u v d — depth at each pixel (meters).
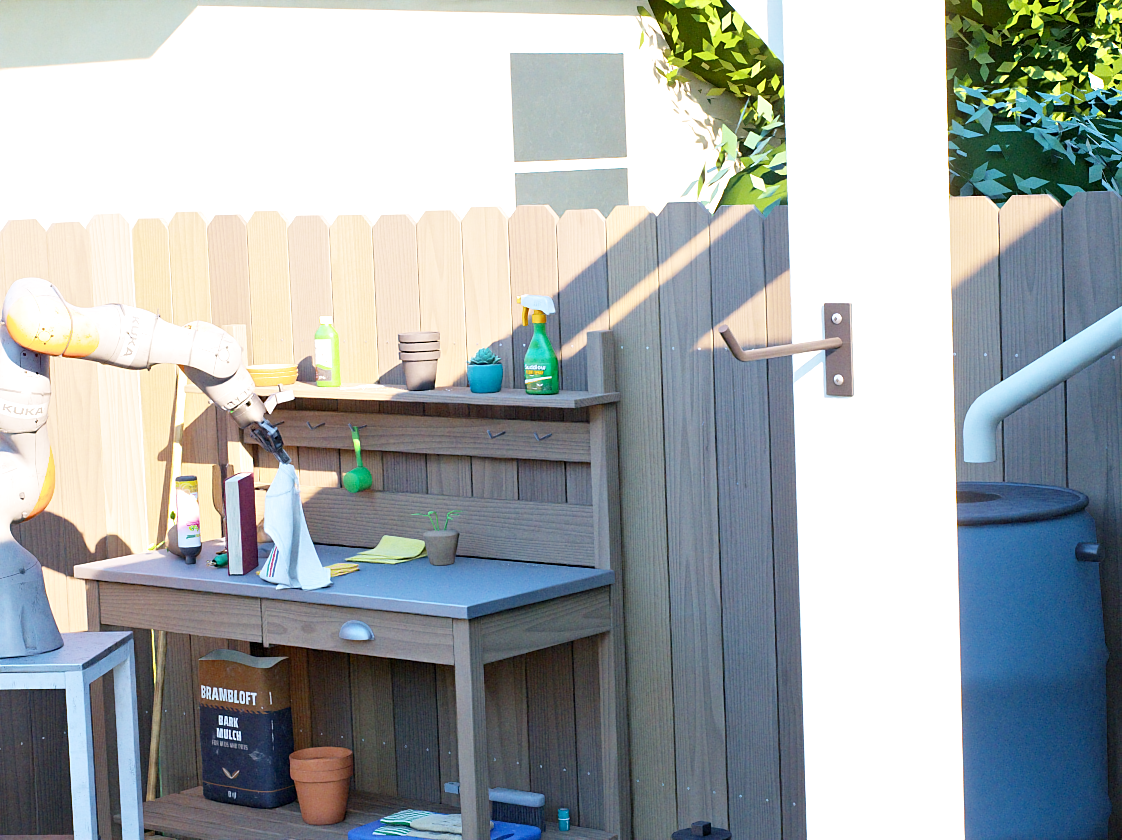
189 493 6.326
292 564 6.044
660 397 5.974
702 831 5.614
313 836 6.183
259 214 6.708
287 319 6.684
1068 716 4.992
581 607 5.963
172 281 6.932
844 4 1.962
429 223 6.353
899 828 2.006
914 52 1.978
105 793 6.449
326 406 6.630
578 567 6.082
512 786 6.372
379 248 6.463
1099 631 5.084
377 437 6.463
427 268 6.372
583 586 5.934
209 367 5.812
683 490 5.961
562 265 6.112
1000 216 5.388
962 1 12.800
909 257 1.982
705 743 5.995
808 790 2.055
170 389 6.979
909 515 1.995
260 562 6.345
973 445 5.216
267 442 5.948
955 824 2.063
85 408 6.913
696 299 5.884
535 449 6.154
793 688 5.828
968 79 13.261
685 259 5.892
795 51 1.993
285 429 6.658
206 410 6.902
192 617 6.199
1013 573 4.927
